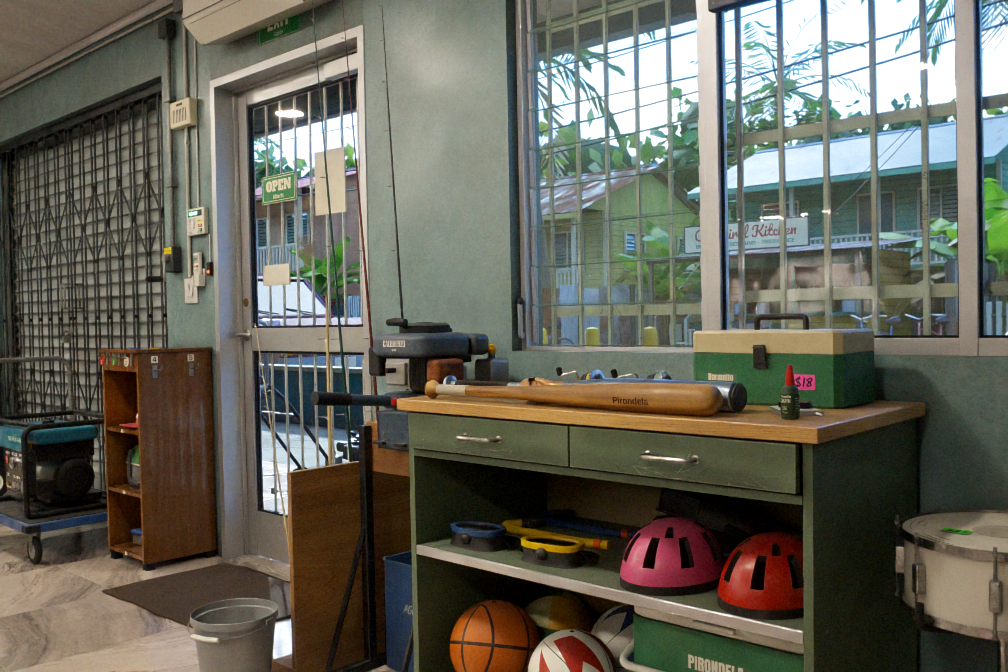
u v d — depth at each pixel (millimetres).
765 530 2209
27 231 5802
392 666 2783
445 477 2480
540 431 2077
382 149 3322
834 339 1926
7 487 4257
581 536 2461
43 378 5736
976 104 2019
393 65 3268
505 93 2909
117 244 5238
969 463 2012
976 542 1621
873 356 2049
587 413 1980
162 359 3995
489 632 2337
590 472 2007
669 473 1848
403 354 2644
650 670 2030
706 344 2131
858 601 1819
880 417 1845
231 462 4158
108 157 5315
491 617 2365
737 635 1913
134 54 4604
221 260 4119
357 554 2757
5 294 6144
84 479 4317
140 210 5050
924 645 2088
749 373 2059
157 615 3341
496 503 2625
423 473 2422
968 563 1575
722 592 1832
